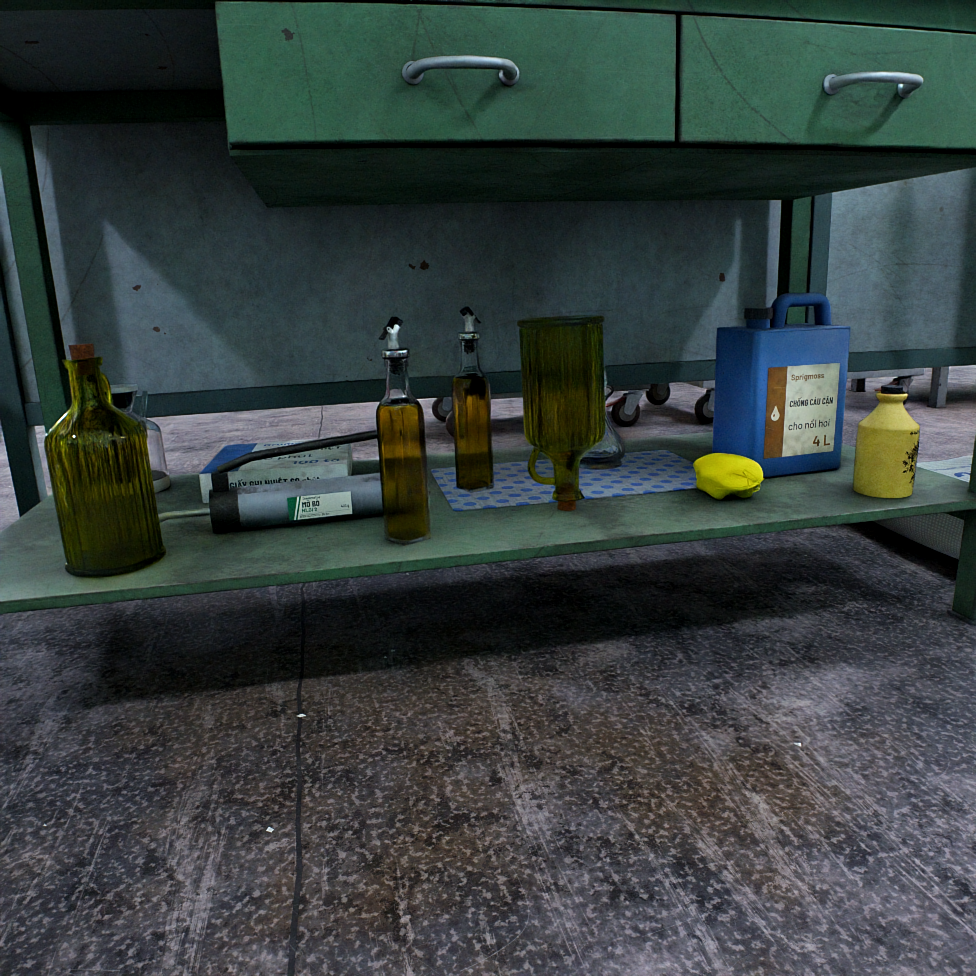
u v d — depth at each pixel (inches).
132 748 32.88
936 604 44.08
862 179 42.61
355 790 29.72
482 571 52.16
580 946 22.19
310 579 33.03
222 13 26.98
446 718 34.55
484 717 34.52
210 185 49.31
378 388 54.47
